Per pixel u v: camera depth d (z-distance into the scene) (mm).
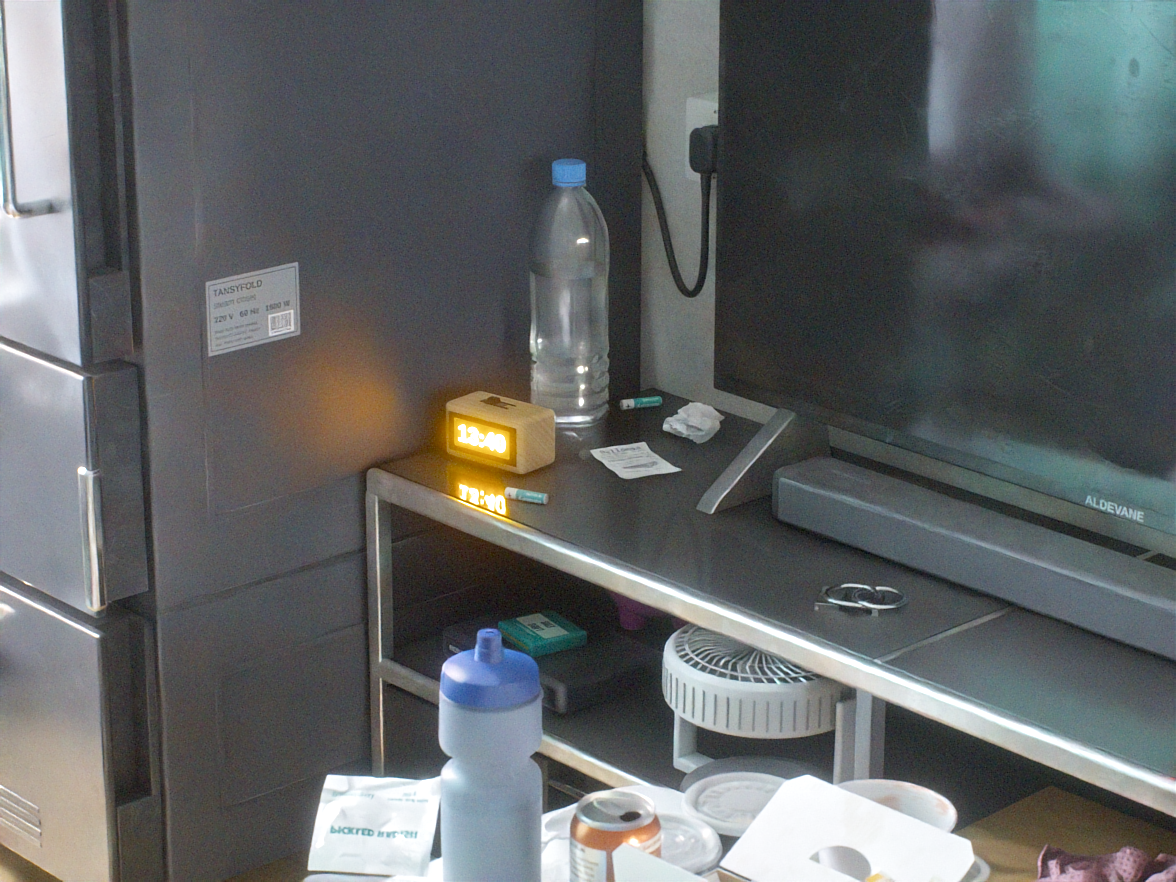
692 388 3082
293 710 2885
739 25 2725
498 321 2947
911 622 2492
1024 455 2583
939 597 2545
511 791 2116
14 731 2858
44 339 2658
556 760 2735
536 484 2815
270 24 2668
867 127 2636
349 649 2916
